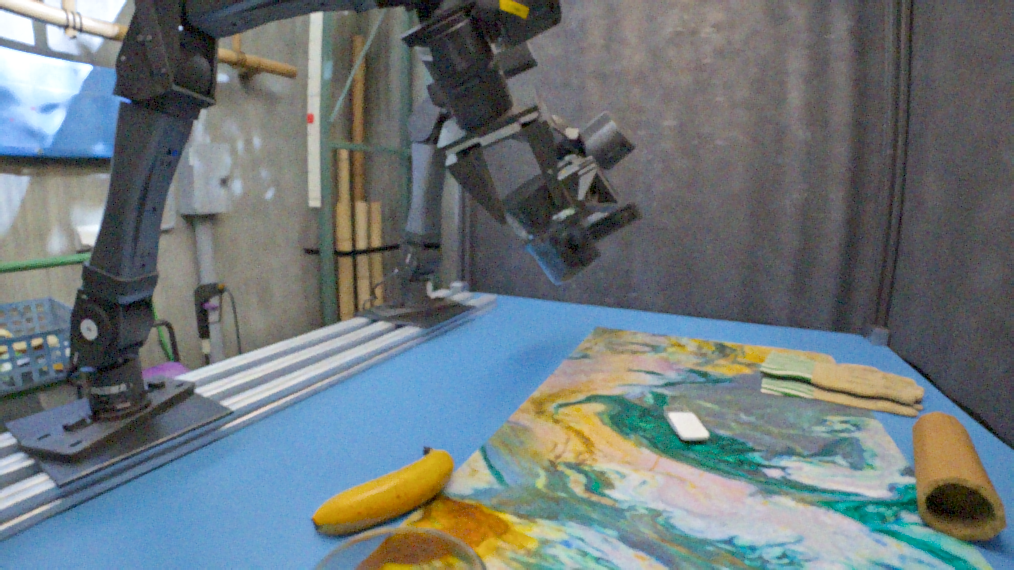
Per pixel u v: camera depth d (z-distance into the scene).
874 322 0.852
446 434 0.510
